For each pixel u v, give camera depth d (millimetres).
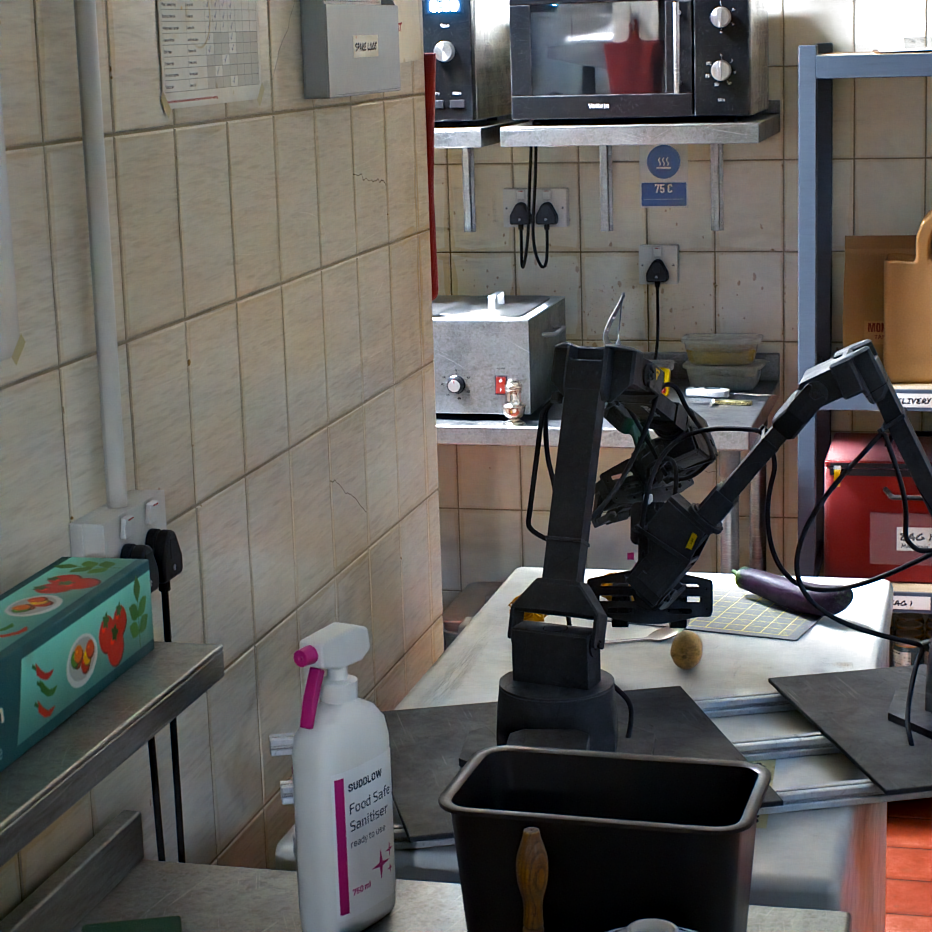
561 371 2207
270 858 2446
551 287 4650
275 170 2417
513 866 1680
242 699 2342
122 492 1936
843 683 2382
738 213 4512
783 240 4501
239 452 2315
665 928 1588
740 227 4517
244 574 2339
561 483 2166
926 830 4182
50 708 1569
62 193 1856
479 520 4809
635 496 2565
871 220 4444
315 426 2577
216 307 2241
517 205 4568
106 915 1844
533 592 2156
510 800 1816
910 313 4074
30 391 1802
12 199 1760
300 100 2494
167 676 1704
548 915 1684
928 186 4399
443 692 2479
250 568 2363
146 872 1938
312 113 2540
